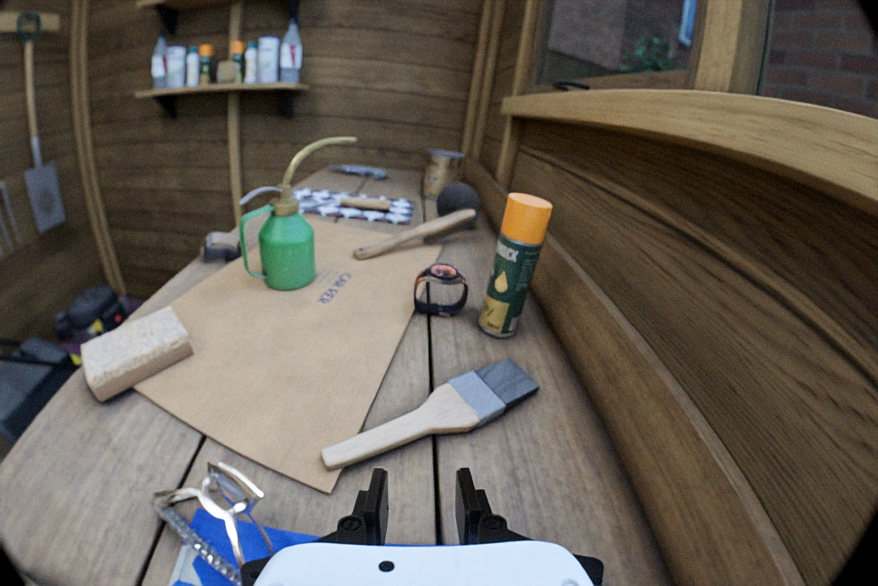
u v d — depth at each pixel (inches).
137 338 9.23
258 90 43.90
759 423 5.82
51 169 33.77
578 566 2.70
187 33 37.67
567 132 20.05
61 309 41.54
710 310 8.47
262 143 48.02
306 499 7.30
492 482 8.57
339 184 36.56
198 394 9.25
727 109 5.76
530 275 13.73
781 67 24.56
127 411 7.80
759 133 4.88
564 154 20.46
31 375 23.60
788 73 23.66
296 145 48.64
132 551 4.42
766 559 3.14
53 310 39.33
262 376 10.67
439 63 43.77
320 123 47.26
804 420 4.43
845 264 3.88
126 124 43.18
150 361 9.04
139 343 9.06
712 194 8.58
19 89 23.38
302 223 15.28
